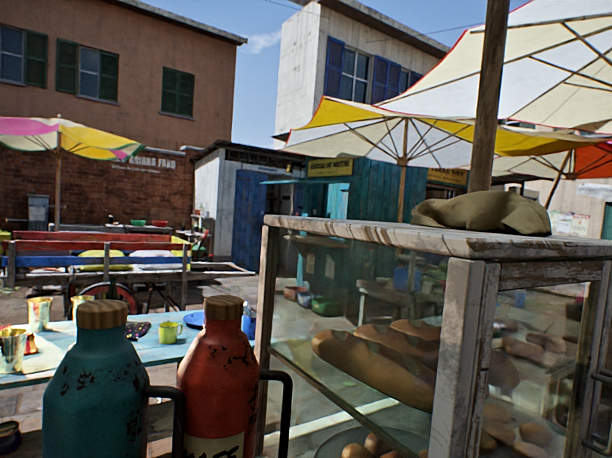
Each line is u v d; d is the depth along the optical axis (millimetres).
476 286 309
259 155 7558
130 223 7299
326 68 7949
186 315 1875
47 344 1455
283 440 522
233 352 481
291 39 8726
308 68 8088
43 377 1206
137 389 433
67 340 1509
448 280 318
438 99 2514
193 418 465
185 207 8008
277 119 9215
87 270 3272
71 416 391
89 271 3322
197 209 7209
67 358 414
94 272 3305
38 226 6491
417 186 5247
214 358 471
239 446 481
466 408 321
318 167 5322
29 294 4506
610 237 8536
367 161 4687
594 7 1528
